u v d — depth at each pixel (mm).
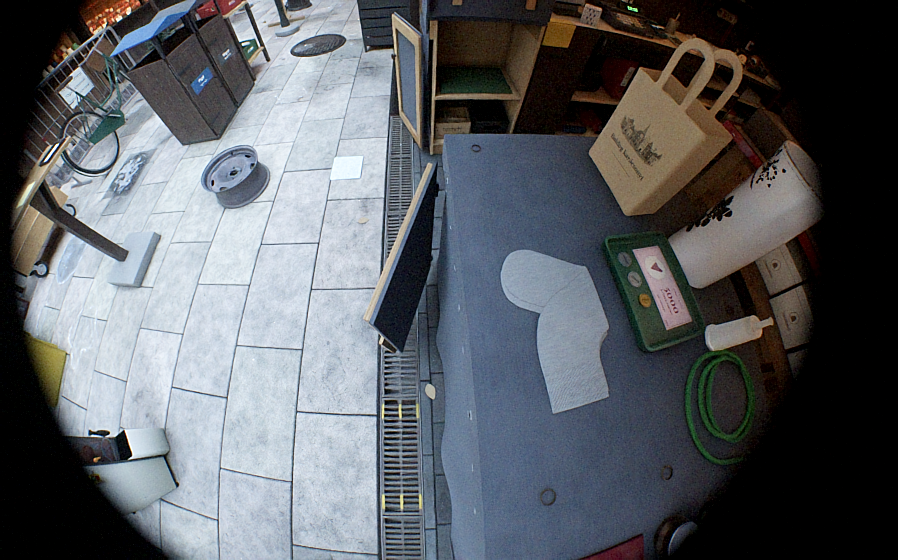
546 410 309
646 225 454
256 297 1304
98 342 1114
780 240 222
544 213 472
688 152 310
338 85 2354
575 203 483
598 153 522
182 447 897
